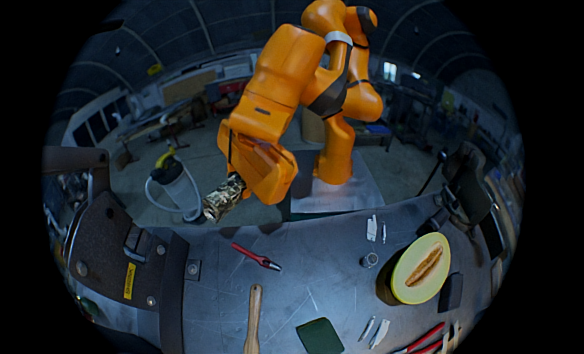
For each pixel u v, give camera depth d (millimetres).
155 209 1493
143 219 1370
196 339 158
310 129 2144
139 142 3591
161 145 2926
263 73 167
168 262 238
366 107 361
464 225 243
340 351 130
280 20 3265
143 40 1979
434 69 3887
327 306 232
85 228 62
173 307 187
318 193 587
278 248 346
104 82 2275
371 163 1863
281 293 264
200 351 133
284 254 333
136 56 2494
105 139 2914
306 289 267
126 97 3680
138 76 3558
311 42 137
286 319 219
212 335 177
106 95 2385
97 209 95
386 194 1459
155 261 200
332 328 174
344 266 295
